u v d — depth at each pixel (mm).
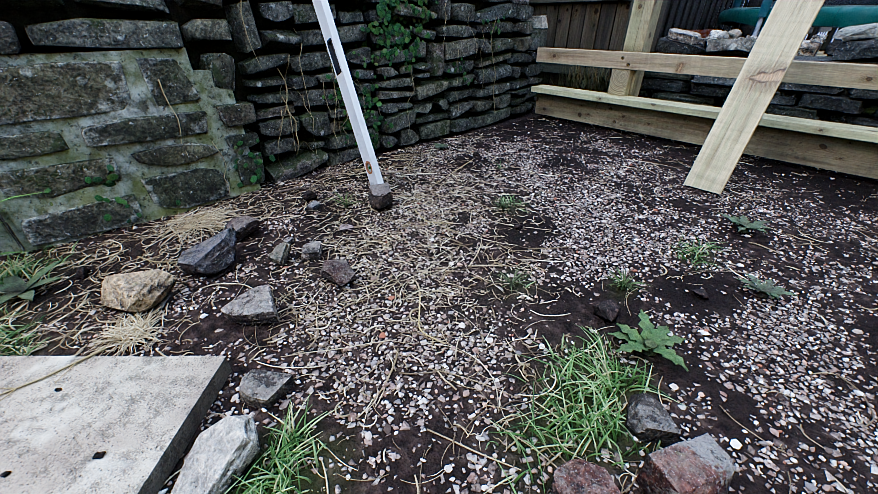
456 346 719
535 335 746
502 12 2000
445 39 1889
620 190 1383
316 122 1489
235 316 749
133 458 499
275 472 522
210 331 760
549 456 533
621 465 524
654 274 925
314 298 851
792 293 808
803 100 1671
